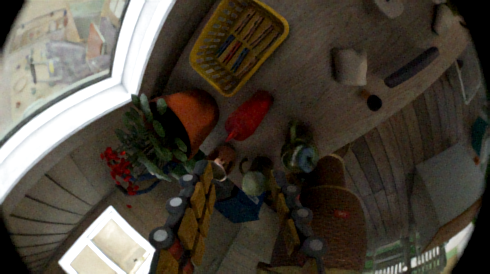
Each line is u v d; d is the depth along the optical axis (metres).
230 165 0.474
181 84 0.488
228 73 0.390
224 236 1.403
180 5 0.252
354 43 0.239
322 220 0.397
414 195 0.878
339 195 0.466
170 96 0.359
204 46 0.388
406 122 0.801
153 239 0.058
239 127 0.256
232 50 0.352
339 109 0.329
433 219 0.400
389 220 1.270
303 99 0.358
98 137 0.386
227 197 1.327
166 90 0.530
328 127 0.363
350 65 0.219
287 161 0.343
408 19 0.130
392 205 1.169
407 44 0.165
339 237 0.329
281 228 0.515
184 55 0.427
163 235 0.061
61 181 0.277
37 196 0.154
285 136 0.430
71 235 0.507
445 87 0.422
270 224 1.861
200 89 0.460
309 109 0.364
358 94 0.290
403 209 1.101
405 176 0.969
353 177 1.278
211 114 0.432
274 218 1.959
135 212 1.012
